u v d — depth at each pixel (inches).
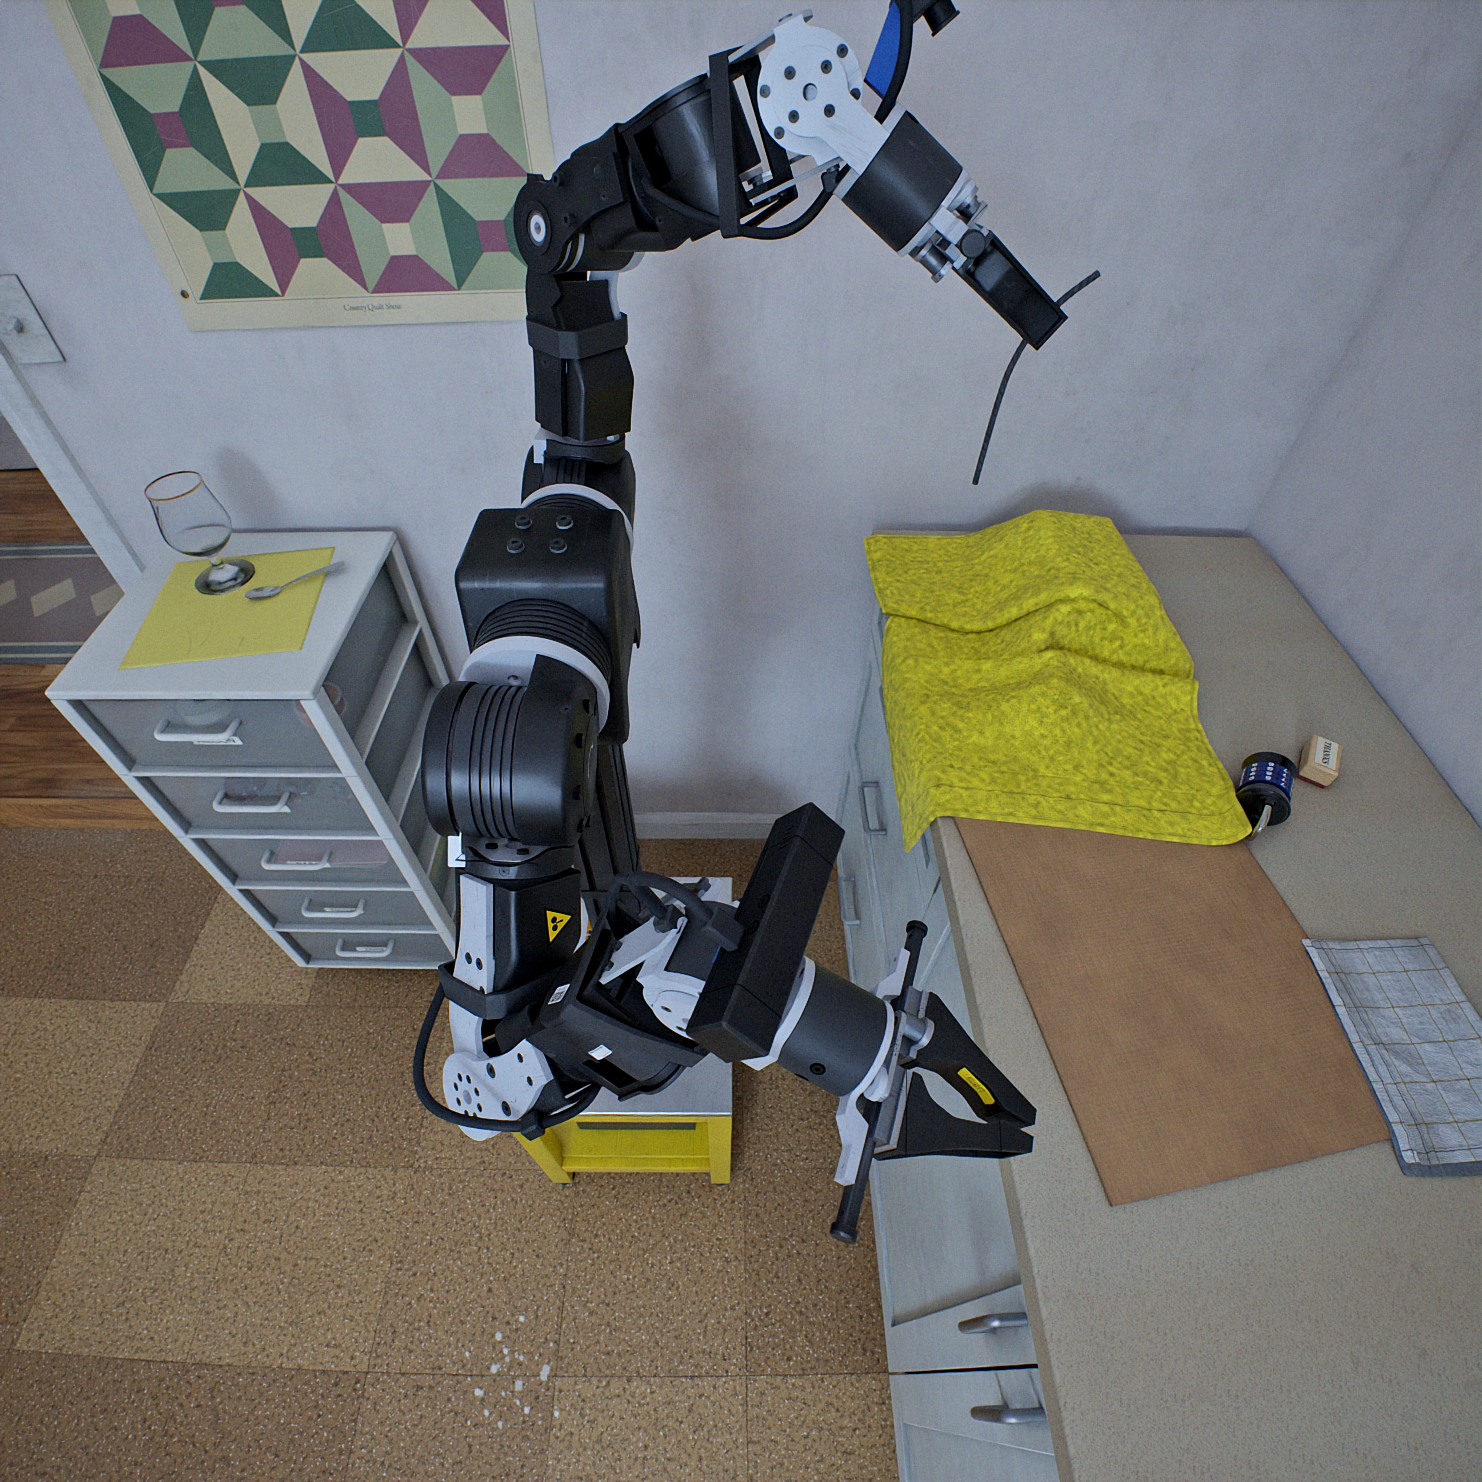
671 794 68.22
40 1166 51.93
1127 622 35.43
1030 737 33.28
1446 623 33.63
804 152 15.81
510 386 40.65
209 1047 58.28
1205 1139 22.92
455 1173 52.98
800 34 14.57
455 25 29.17
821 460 44.21
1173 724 34.88
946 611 39.14
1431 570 34.38
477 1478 41.93
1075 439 43.27
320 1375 44.88
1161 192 33.91
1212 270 36.40
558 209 19.92
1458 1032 25.13
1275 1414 18.45
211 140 31.65
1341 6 28.53
